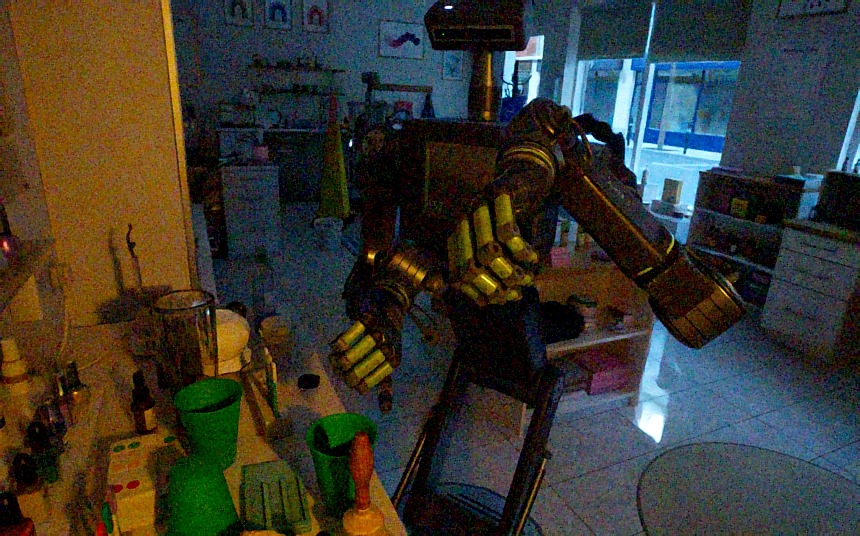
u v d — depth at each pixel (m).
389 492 1.880
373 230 1.032
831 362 2.983
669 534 1.743
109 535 0.474
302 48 6.395
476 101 0.950
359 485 0.531
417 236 1.046
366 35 6.666
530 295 1.131
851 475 2.075
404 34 6.853
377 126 1.076
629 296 2.457
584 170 0.552
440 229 1.010
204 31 5.901
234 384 0.699
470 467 2.029
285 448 0.737
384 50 6.810
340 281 3.931
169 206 1.177
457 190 0.964
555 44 5.726
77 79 1.033
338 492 0.596
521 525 1.208
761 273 3.675
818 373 2.885
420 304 3.578
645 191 4.557
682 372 2.830
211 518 0.535
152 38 1.064
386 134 1.057
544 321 2.280
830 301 2.901
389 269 0.712
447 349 2.966
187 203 1.192
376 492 0.664
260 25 6.122
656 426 2.341
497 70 0.952
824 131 3.373
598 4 5.200
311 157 6.378
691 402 2.545
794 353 3.113
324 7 6.342
